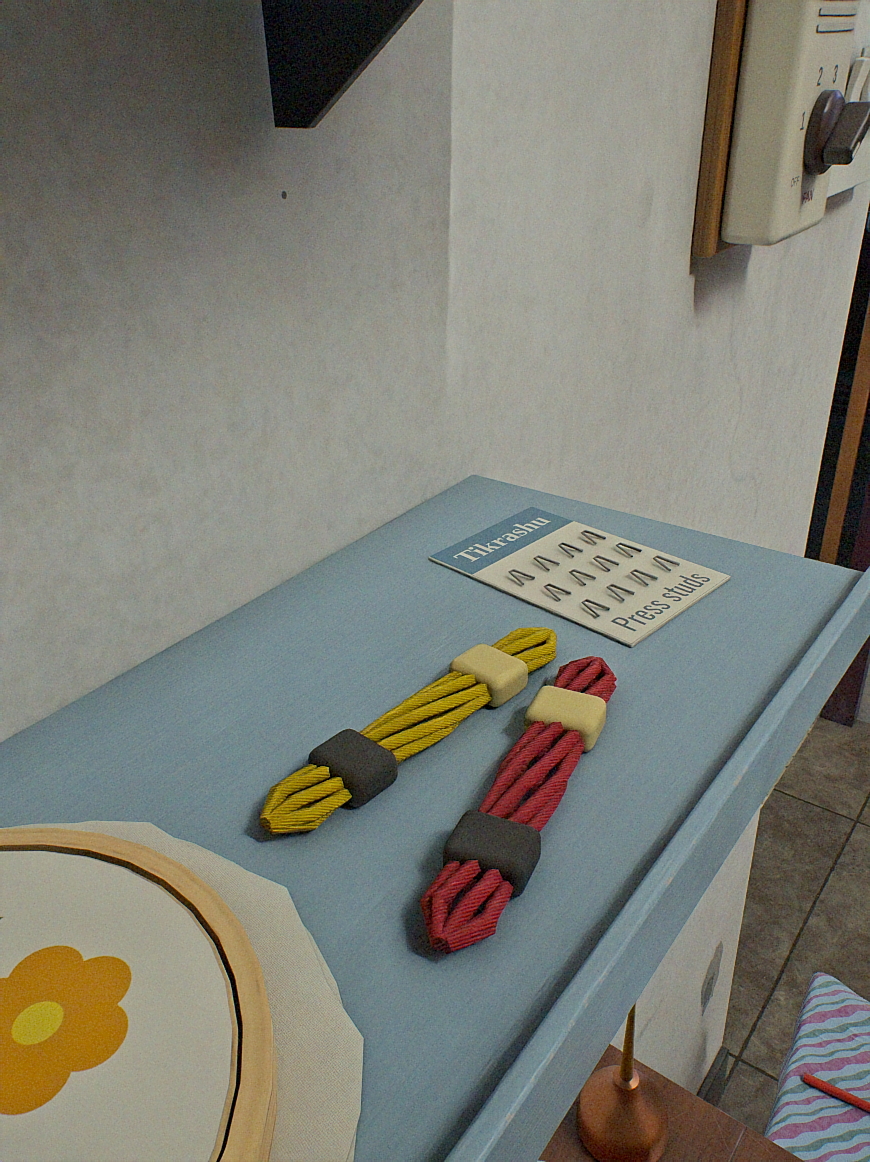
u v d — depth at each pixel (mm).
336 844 228
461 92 356
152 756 259
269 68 279
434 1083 175
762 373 723
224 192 281
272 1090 165
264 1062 167
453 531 375
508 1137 163
